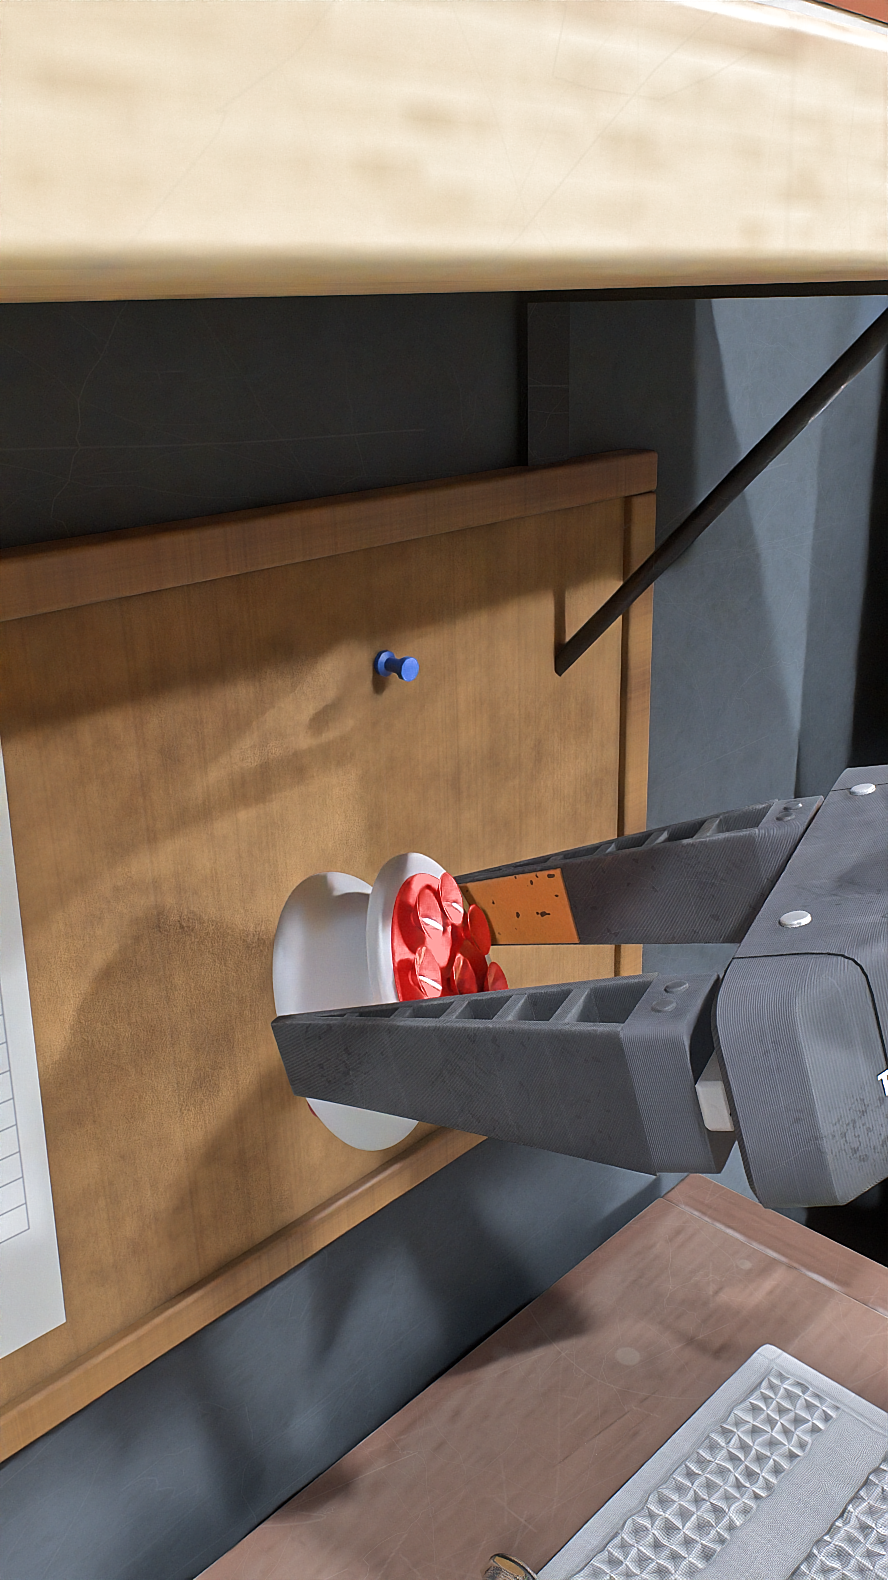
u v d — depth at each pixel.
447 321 0.443
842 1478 0.497
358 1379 0.546
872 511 0.698
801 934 0.236
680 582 0.581
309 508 0.399
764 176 0.146
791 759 0.697
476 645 0.474
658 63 0.129
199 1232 0.442
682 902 0.339
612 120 0.126
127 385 0.362
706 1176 0.740
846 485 0.671
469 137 0.113
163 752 0.385
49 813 0.362
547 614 0.500
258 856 0.422
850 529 0.685
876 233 0.167
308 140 0.102
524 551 0.481
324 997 0.314
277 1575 0.468
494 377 0.466
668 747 0.606
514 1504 0.493
